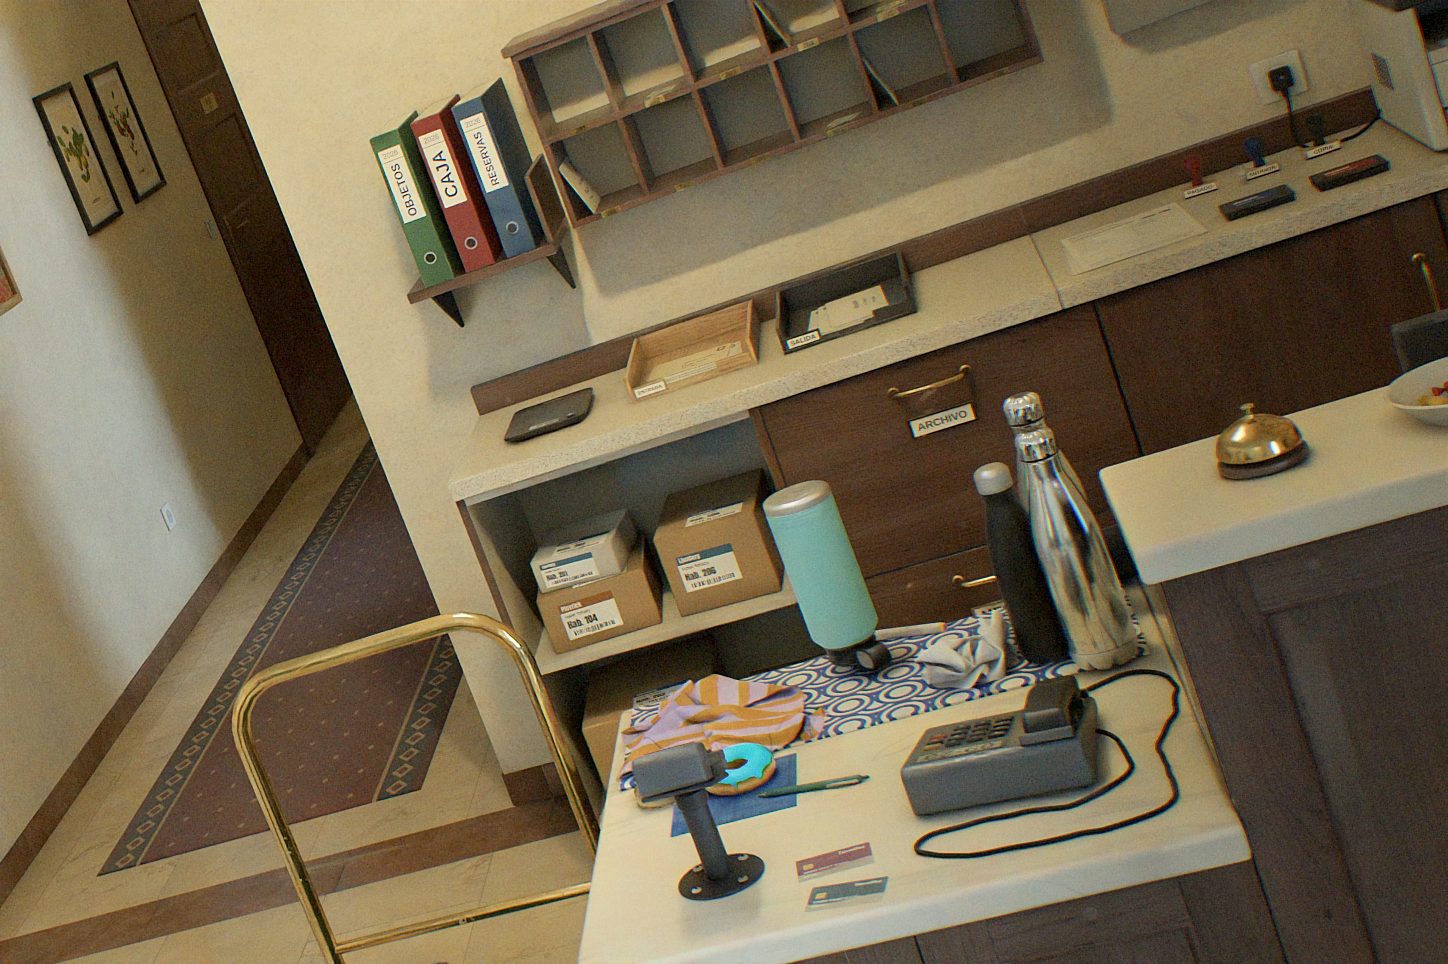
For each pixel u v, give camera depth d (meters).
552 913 4.494
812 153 4.480
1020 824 2.463
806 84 4.435
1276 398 3.898
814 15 4.391
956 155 4.408
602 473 4.755
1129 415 3.990
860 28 4.186
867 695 2.946
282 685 6.637
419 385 4.847
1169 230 3.986
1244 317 3.872
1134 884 2.324
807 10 4.392
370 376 4.871
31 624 6.508
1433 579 2.198
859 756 2.789
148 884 5.539
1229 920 2.348
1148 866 2.313
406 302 4.799
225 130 9.914
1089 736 2.525
